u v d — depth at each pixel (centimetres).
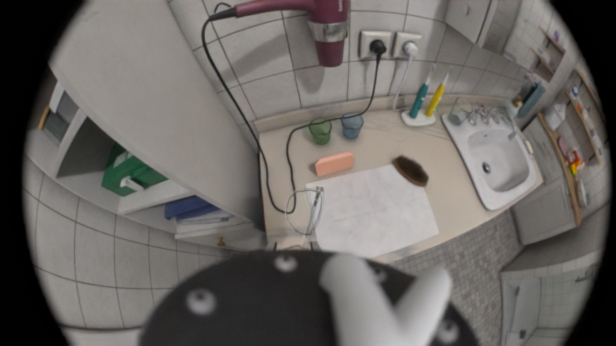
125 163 24.0
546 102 51.6
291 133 59.2
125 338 15.5
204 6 20.4
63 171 10.6
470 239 114.4
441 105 60.9
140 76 15.1
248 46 33.5
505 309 75.6
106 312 14.8
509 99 57.1
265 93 48.1
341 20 24.4
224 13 16.8
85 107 6.6
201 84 34.4
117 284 23.9
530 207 86.1
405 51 37.4
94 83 6.8
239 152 55.5
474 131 53.4
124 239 32.8
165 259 49.1
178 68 24.7
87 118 17.9
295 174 53.8
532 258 68.4
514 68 36.7
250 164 64.4
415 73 47.8
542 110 62.3
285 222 48.6
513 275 77.0
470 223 42.8
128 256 32.4
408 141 55.2
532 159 47.2
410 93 56.4
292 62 40.8
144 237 41.9
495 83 48.4
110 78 9.3
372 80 50.0
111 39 6.6
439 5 24.2
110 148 28.6
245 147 62.0
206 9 21.3
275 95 49.7
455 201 46.0
